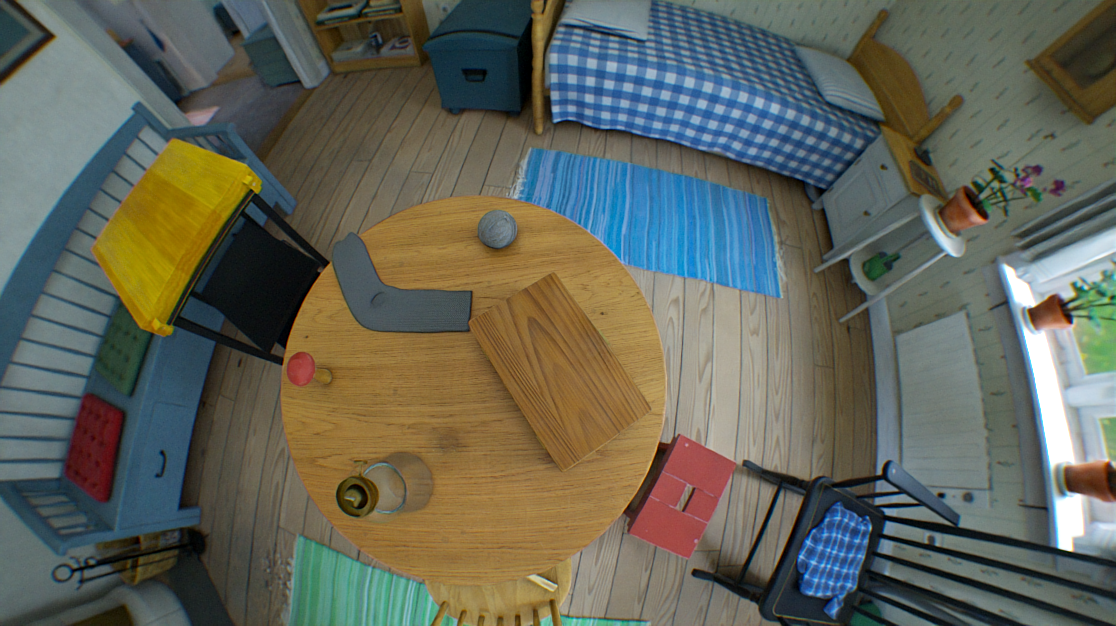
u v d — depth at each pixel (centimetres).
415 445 57.8
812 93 130.8
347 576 105.6
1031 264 54.4
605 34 137.8
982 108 70.4
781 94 125.1
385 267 69.5
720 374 135.6
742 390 133.0
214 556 101.8
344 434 58.0
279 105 203.3
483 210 74.0
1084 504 34.7
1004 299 67.1
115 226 58.5
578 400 52.0
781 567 72.8
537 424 50.8
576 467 56.8
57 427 69.9
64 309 73.6
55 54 49.2
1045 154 50.2
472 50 140.9
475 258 70.0
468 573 50.1
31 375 61.0
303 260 105.2
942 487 76.1
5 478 48.6
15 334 53.9
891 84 114.7
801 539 74.9
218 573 99.1
